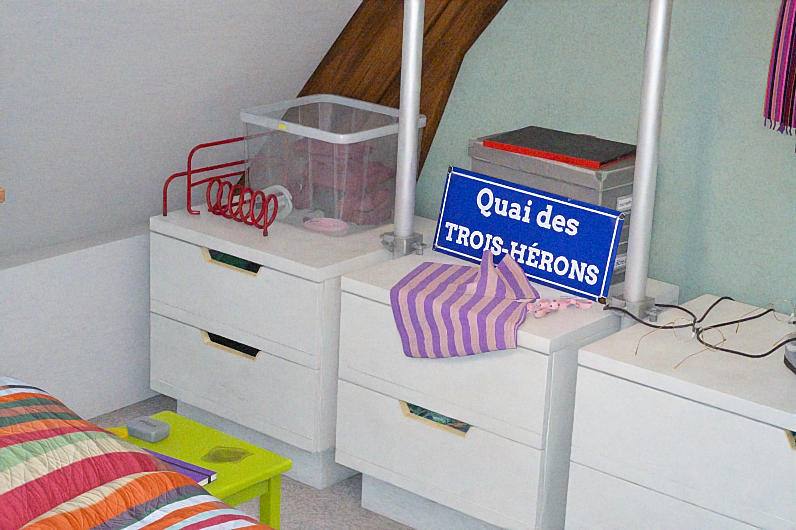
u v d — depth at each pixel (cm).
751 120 359.4
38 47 343.3
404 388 364.6
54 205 403.4
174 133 411.7
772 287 364.5
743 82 358.8
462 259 384.8
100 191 412.4
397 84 415.4
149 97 389.2
